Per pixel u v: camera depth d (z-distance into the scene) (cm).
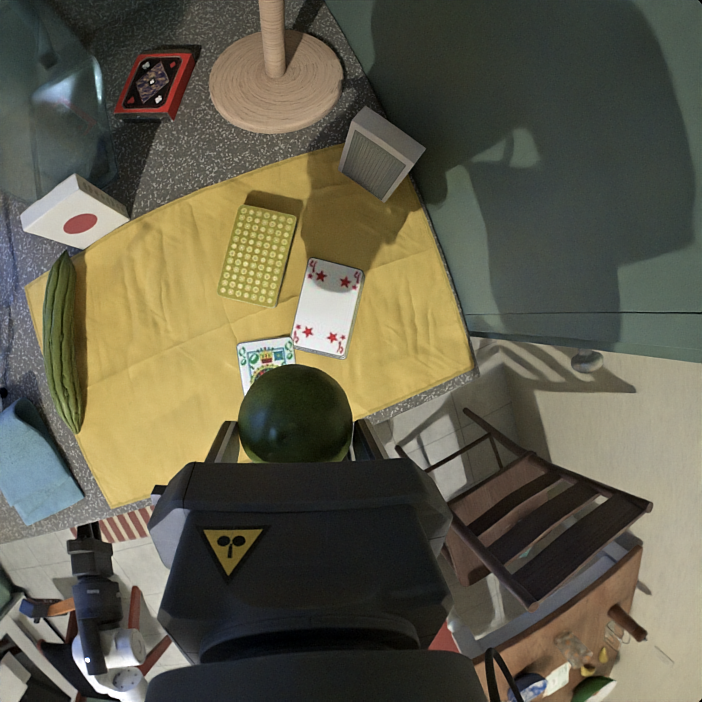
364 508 10.2
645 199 10.2
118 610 37.8
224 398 30.7
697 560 46.5
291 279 30.5
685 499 52.1
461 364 33.5
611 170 11.3
